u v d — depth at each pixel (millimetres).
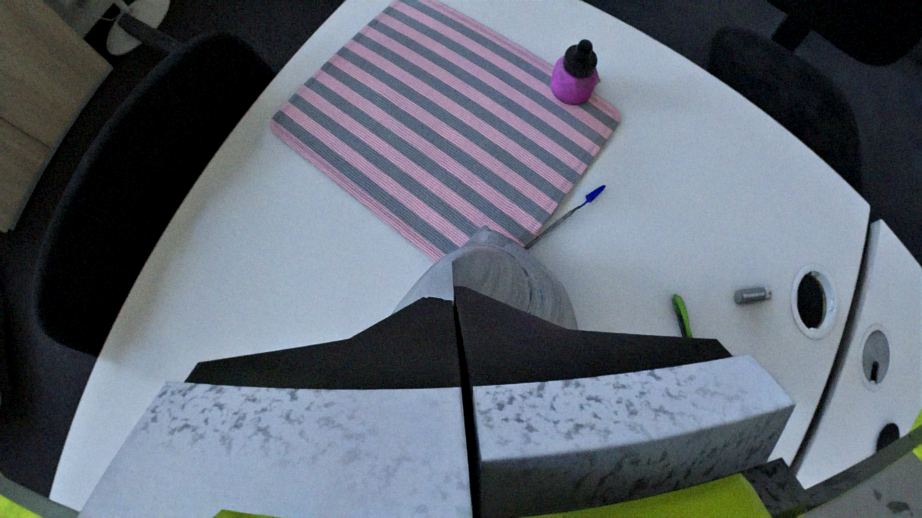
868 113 1262
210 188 476
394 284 443
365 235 455
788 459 378
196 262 457
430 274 105
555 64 449
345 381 52
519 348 61
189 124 477
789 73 752
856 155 707
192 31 1437
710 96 479
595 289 434
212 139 513
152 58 1423
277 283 448
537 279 263
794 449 380
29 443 1089
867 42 589
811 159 457
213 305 445
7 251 1277
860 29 578
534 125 472
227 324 440
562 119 473
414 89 488
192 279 453
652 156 463
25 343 1182
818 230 436
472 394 50
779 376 402
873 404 387
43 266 369
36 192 1328
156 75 413
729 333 417
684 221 446
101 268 445
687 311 425
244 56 475
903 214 1158
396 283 443
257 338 436
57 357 1166
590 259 441
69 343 413
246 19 1427
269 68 520
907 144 1227
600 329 425
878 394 389
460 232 449
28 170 1226
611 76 488
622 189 456
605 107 475
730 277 430
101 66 1334
